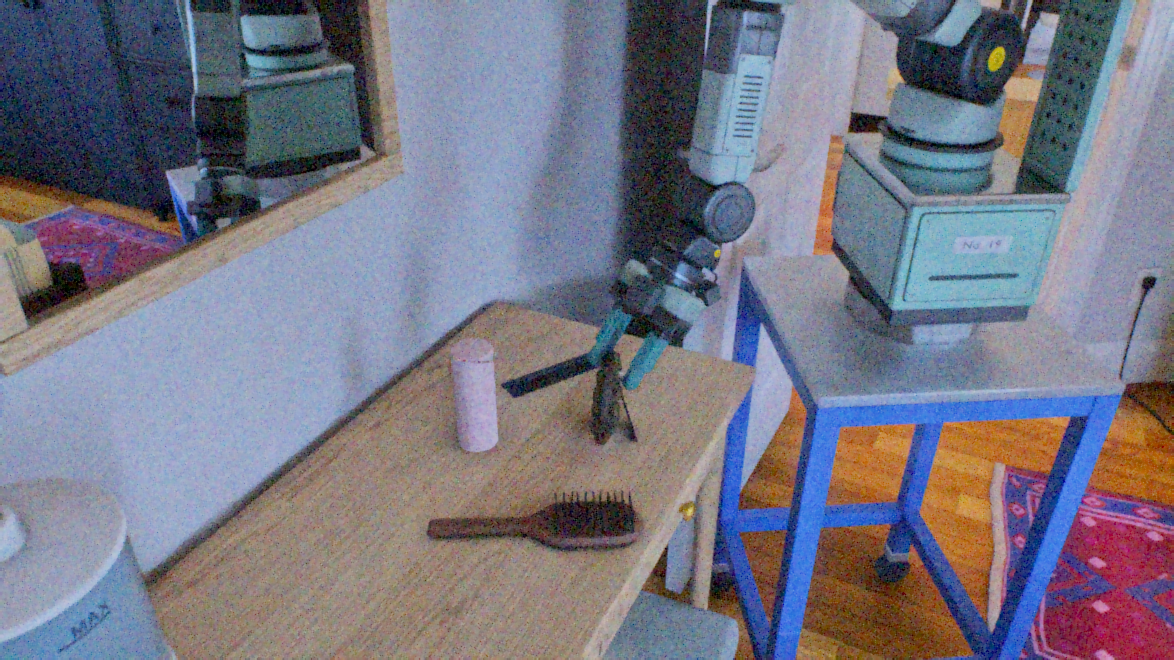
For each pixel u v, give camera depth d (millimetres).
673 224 1007
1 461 710
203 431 904
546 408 1120
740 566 1610
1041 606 1781
